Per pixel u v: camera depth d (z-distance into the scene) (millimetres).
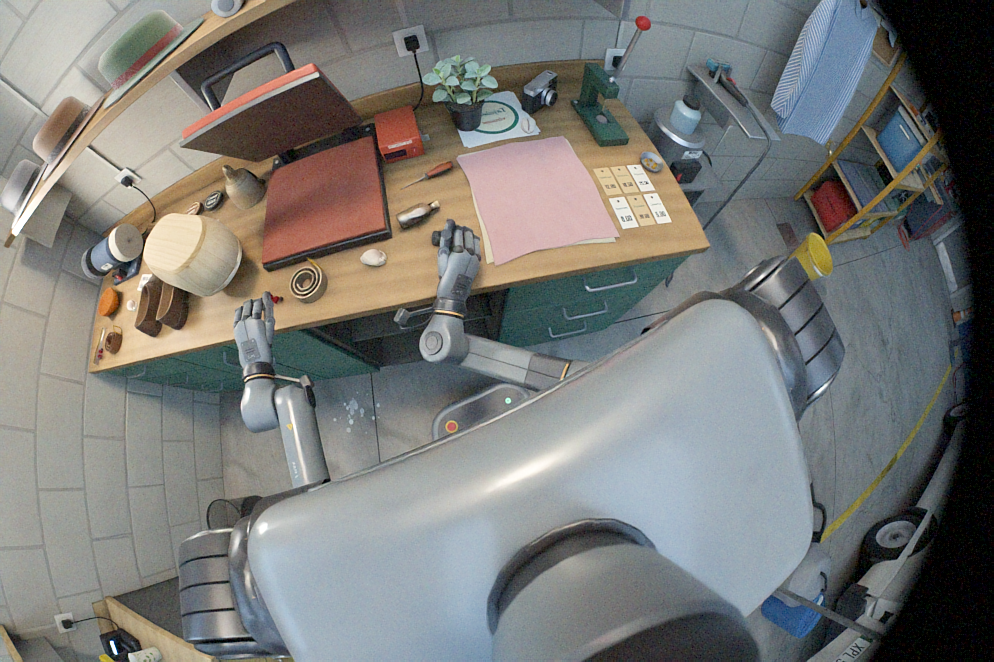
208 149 588
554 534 88
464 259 573
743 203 1180
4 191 504
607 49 598
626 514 83
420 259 706
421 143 748
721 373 83
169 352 864
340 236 734
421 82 764
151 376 1209
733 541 60
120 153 799
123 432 1139
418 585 96
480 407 1188
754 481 64
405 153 776
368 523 111
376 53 689
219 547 175
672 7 386
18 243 732
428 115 831
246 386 558
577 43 612
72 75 463
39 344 815
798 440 59
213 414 1757
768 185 993
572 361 483
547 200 655
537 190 669
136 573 921
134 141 778
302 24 576
